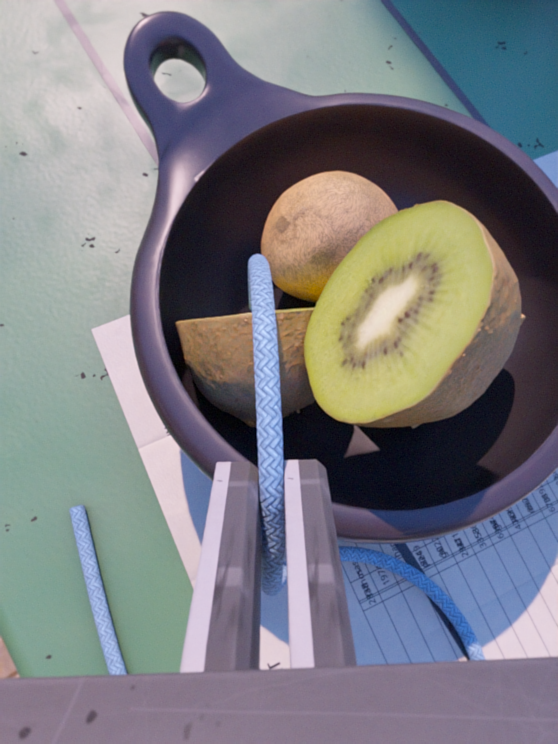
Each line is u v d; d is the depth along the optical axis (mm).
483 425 202
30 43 260
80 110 252
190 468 215
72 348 224
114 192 243
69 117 251
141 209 242
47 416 217
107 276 233
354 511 156
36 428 215
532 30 282
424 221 139
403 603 207
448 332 126
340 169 219
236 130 187
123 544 206
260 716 57
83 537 201
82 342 225
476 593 210
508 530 217
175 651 198
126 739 55
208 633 79
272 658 200
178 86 259
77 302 229
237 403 170
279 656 200
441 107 196
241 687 60
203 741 55
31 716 57
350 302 152
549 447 165
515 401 200
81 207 240
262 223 219
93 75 258
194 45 182
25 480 210
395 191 223
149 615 201
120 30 265
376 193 184
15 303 227
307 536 99
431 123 197
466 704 58
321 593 86
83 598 201
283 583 157
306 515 105
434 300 131
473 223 128
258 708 58
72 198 241
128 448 215
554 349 195
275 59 266
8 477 210
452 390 128
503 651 205
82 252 235
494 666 62
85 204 241
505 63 275
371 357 140
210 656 76
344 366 147
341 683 60
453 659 203
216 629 80
